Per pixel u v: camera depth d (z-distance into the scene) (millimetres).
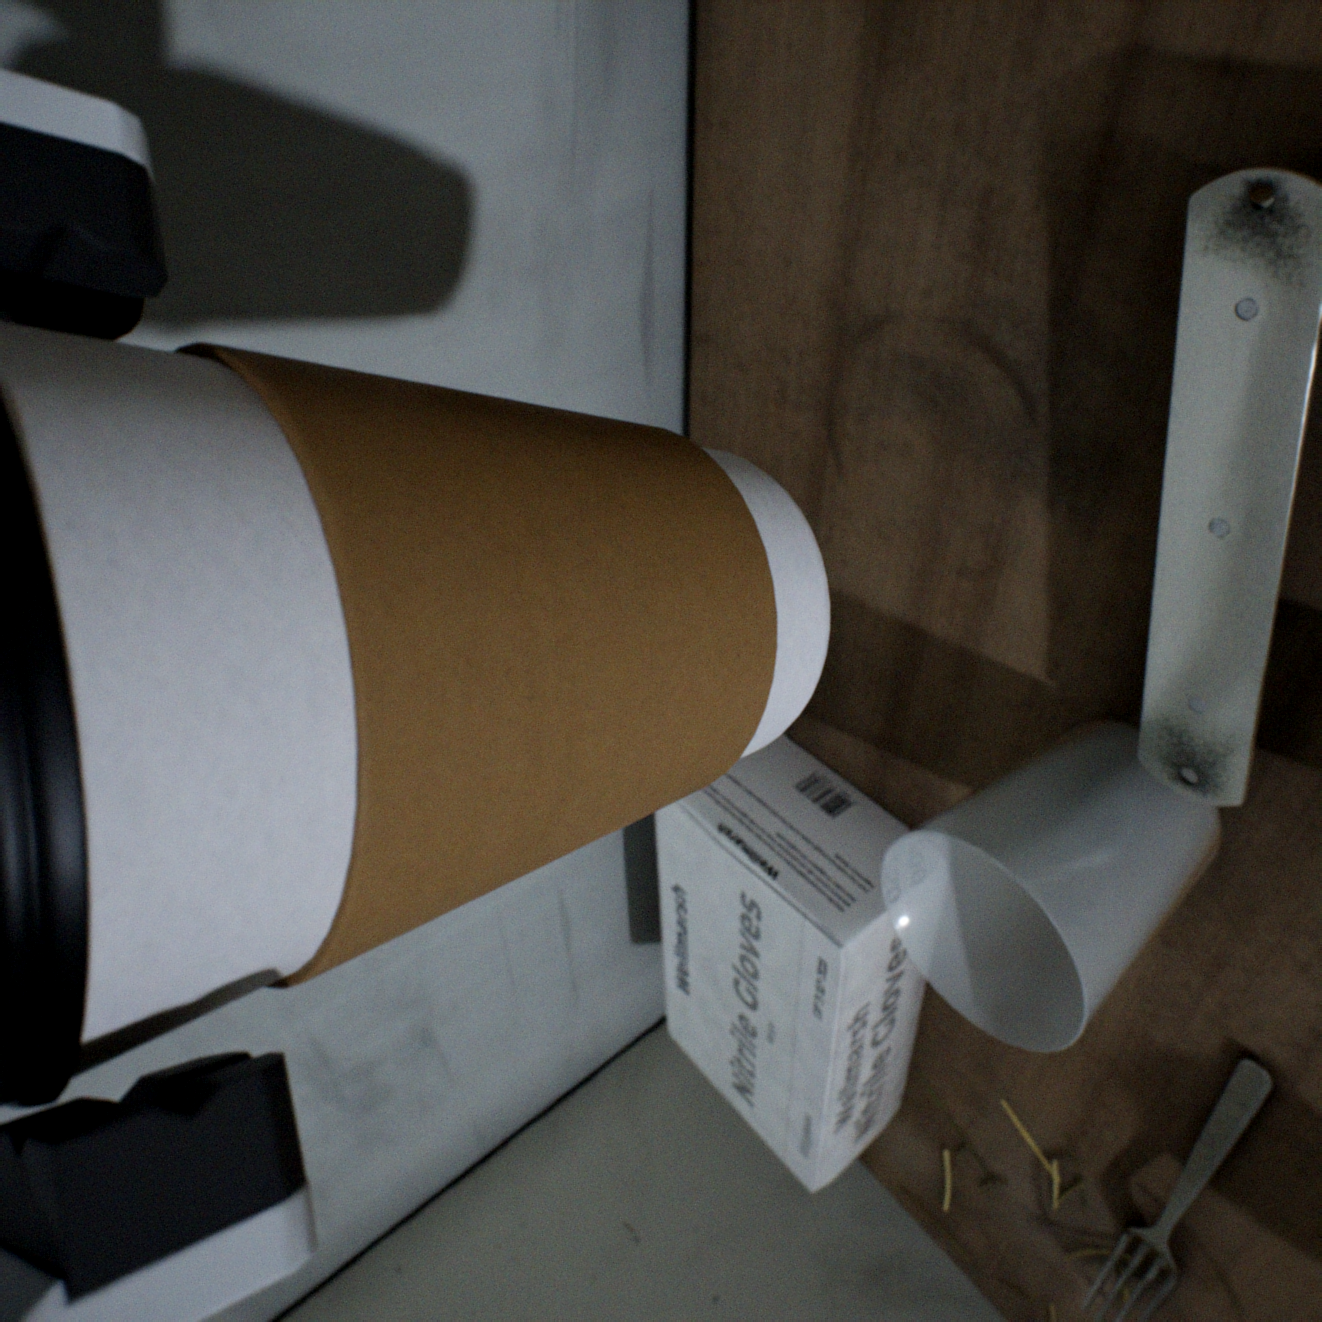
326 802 81
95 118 89
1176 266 264
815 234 353
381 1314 630
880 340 350
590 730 101
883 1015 468
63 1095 428
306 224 314
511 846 101
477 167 341
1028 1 265
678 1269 650
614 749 106
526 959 611
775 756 485
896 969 452
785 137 346
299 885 82
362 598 82
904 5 293
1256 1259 393
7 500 66
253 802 76
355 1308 632
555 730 98
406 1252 656
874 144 320
